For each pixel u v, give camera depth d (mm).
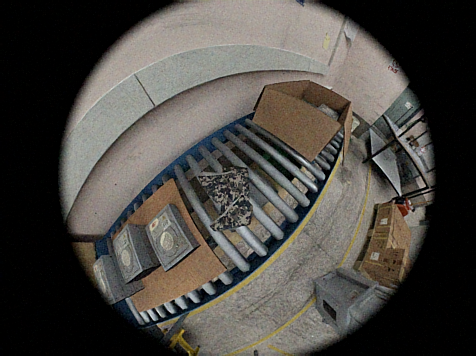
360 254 616
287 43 263
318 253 743
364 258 523
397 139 499
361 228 774
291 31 199
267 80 438
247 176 320
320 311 353
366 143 1498
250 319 449
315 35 236
